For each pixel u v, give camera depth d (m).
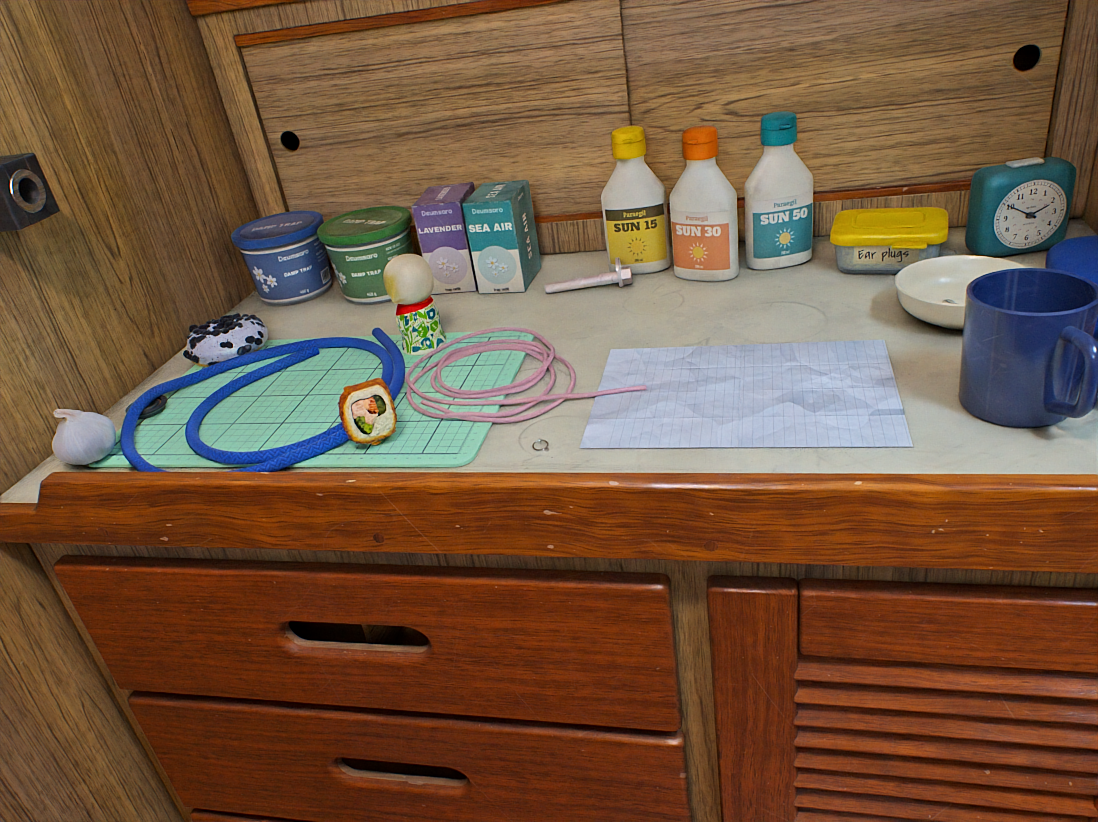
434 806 0.810
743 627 0.613
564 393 0.733
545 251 1.050
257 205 1.101
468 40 0.947
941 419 0.627
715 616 0.613
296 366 0.865
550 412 0.719
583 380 0.759
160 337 0.930
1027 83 0.865
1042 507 0.499
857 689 0.628
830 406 0.662
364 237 0.942
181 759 0.860
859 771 0.663
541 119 0.974
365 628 0.737
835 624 0.593
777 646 0.615
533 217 0.983
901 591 0.573
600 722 0.699
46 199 0.729
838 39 0.879
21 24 0.765
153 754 0.898
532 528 0.589
